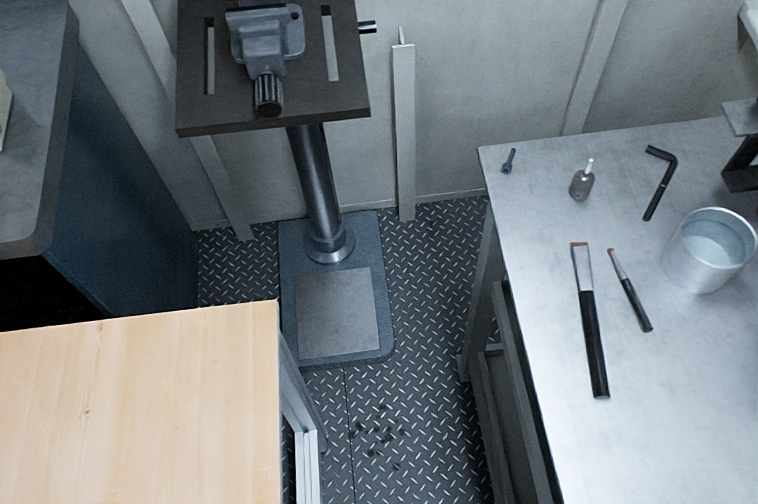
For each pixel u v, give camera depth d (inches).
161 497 33.40
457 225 74.49
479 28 54.37
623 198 34.88
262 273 72.39
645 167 35.78
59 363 37.00
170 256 63.38
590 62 56.23
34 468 34.37
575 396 29.90
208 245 74.36
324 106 36.12
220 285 71.87
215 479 33.69
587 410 29.59
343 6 39.82
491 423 57.27
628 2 54.12
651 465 28.43
